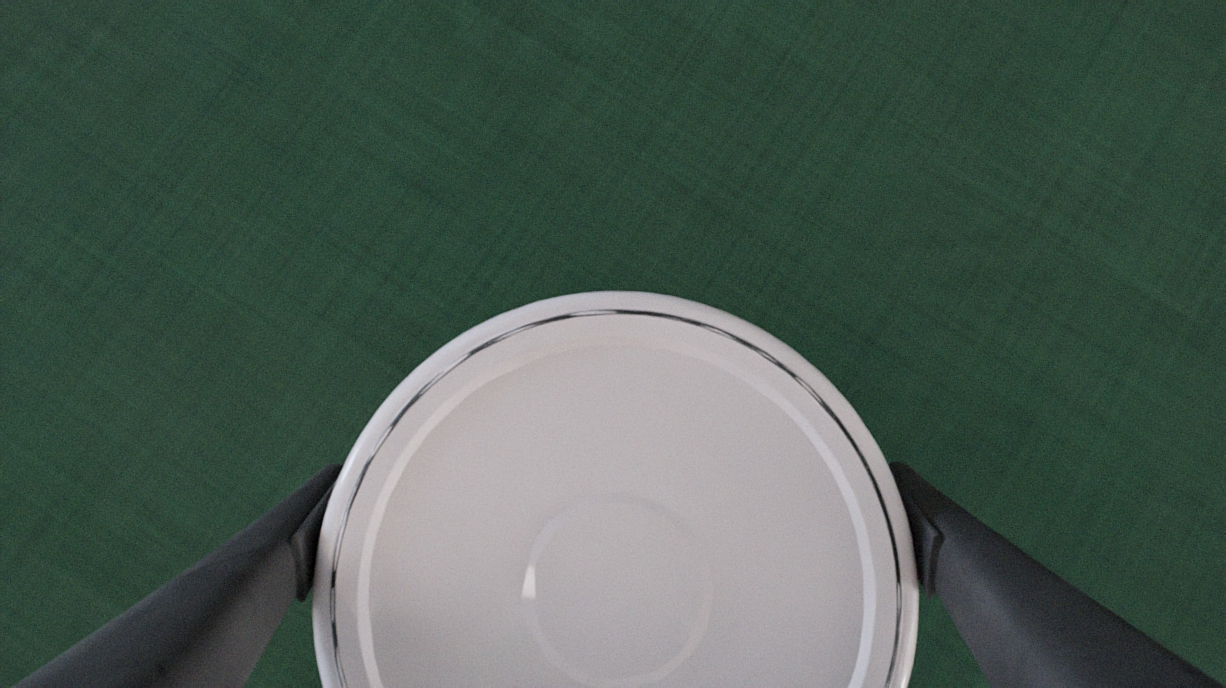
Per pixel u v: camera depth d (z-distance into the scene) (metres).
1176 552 0.351
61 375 0.354
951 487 0.353
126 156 0.369
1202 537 0.352
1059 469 0.355
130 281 0.360
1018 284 0.367
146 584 0.341
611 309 0.129
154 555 0.343
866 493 0.125
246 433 0.351
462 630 0.123
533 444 0.126
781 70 0.381
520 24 0.382
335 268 0.363
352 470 0.125
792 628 0.124
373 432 0.126
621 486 0.126
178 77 0.375
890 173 0.374
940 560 0.121
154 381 0.354
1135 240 0.371
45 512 0.345
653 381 0.128
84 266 0.361
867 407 0.358
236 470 0.349
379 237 0.365
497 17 0.382
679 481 0.126
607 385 0.128
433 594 0.123
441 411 0.126
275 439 0.351
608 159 0.373
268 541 0.119
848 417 0.128
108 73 0.374
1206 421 0.360
